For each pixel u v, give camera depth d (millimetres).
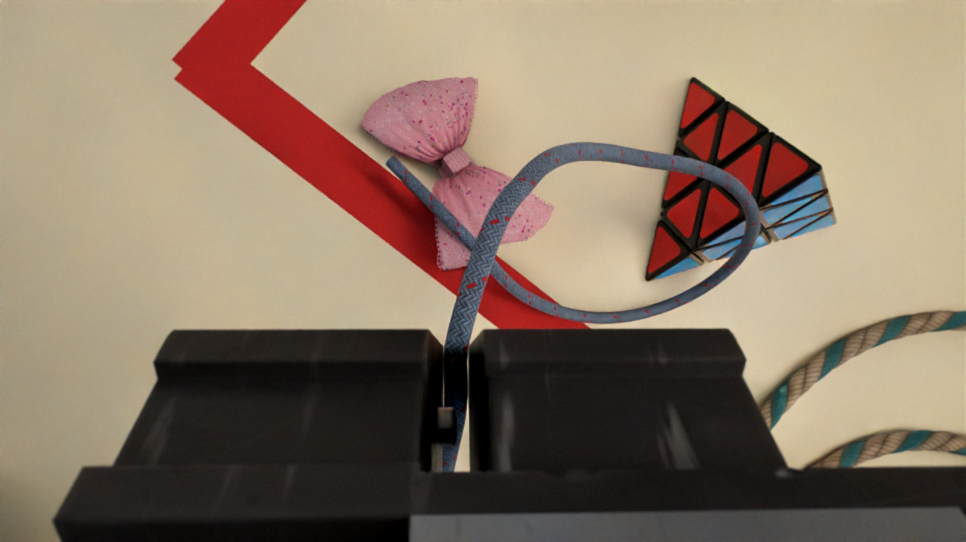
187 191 305
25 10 298
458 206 298
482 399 75
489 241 155
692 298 315
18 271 297
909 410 341
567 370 70
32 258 298
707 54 331
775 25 335
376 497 53
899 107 342
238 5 308
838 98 338
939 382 343
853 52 339
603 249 325
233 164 307
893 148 341
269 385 68
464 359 153
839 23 339
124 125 302
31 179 298
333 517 52
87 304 300
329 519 52
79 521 51
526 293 306
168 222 304
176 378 69
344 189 312
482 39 320
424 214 316
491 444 65
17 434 296
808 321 335
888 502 54
